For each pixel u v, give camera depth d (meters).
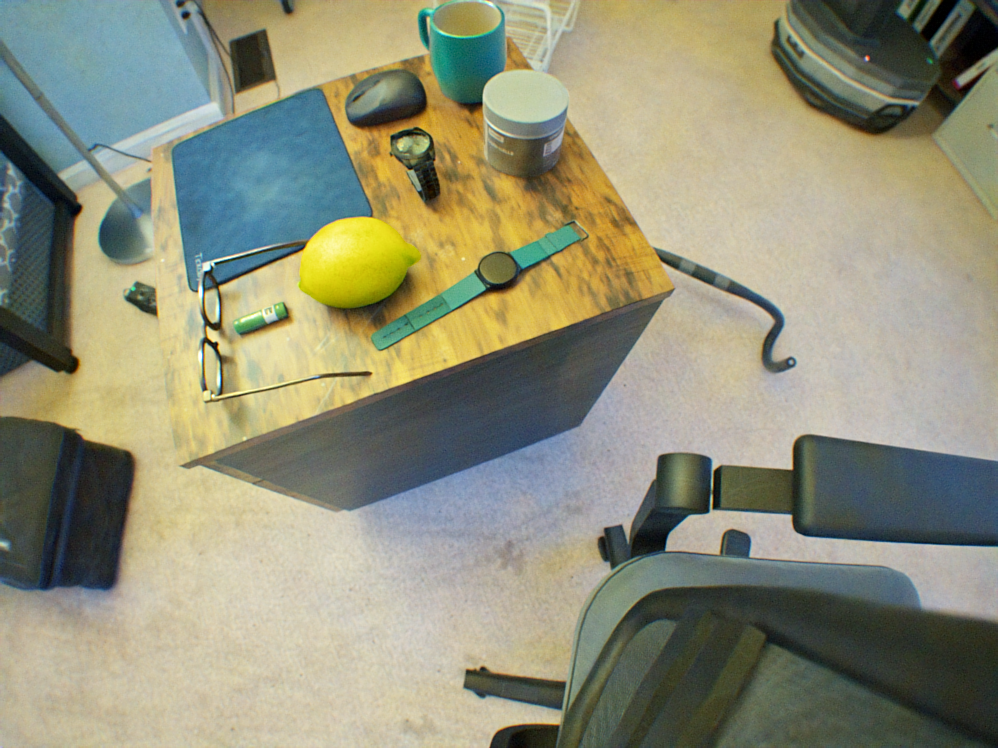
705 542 0.925
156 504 0.941
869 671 0.096
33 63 0.857
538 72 0.446
